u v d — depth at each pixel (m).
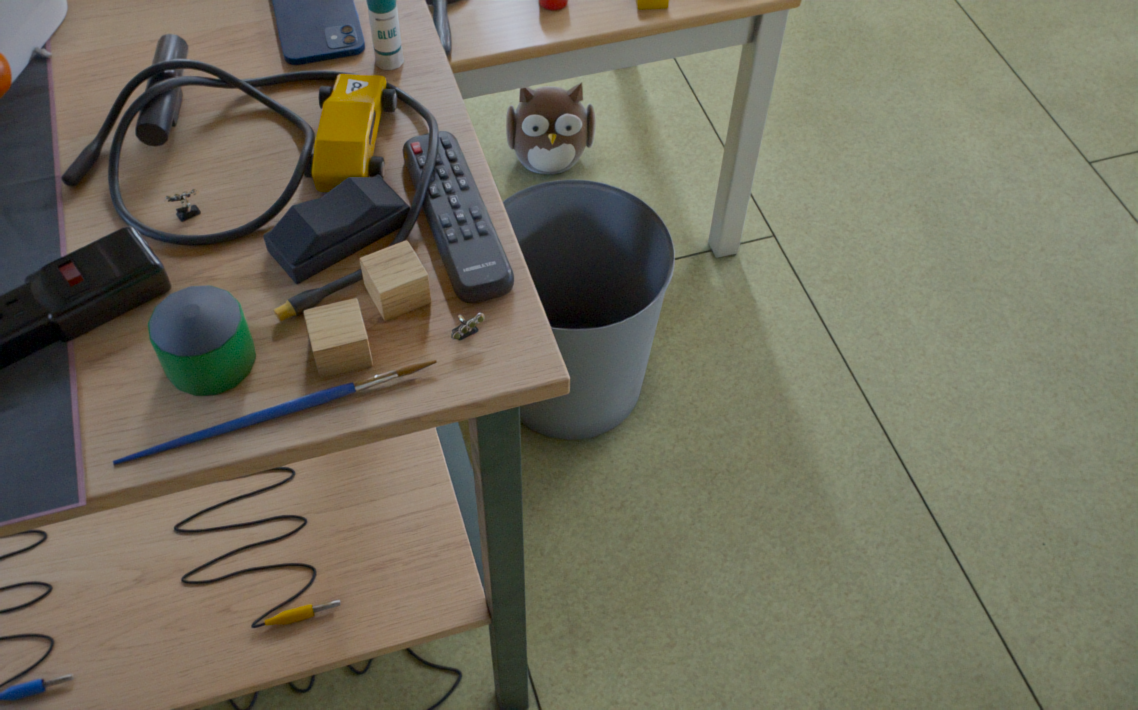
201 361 0.752
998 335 1.767
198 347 0.749
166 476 0.746
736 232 1.808
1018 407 1.689
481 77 1.416
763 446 1.640
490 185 0.907
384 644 1.162
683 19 1.417
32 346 0.795
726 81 2.103
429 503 1.259
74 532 1.229
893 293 1.813
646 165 1.971
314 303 0.823
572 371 1.478
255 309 0.829
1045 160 1.996
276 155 0.923
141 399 0.781
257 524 1.239
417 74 0.984
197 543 1.225
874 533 1.562
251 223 0.867
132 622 1.171
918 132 2.032
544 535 1.550
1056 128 2.045
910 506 1.587
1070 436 1.661
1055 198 1.943
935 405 1.688
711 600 1.499
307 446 0.765
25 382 0.786
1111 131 2.043
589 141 1.914
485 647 1.455
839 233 1.886
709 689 1.429
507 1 1.429
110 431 0.766
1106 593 1.516
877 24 2.209
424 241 0.871
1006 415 1.680
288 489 1.266
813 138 2.018
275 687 1.419
